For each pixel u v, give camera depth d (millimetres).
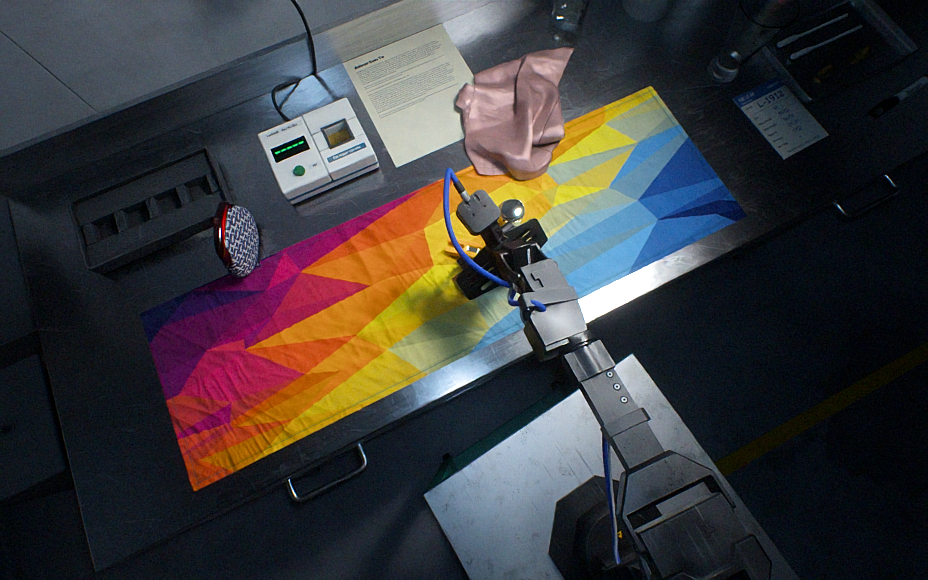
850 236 1739
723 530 413
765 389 1583
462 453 1338
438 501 817
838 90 850
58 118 820
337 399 709
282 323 744
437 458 1531
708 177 811
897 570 1424
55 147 774
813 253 1721
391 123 850
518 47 896
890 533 1453
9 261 1063
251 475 680
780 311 1660
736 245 775
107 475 683
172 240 774
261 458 687
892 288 1680
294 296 757
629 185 808
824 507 1476
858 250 1723
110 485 679
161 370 725
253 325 744
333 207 803
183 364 727
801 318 1652
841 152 823
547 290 531
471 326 739
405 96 866
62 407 711
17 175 787
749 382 1590
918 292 1674
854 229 1747
